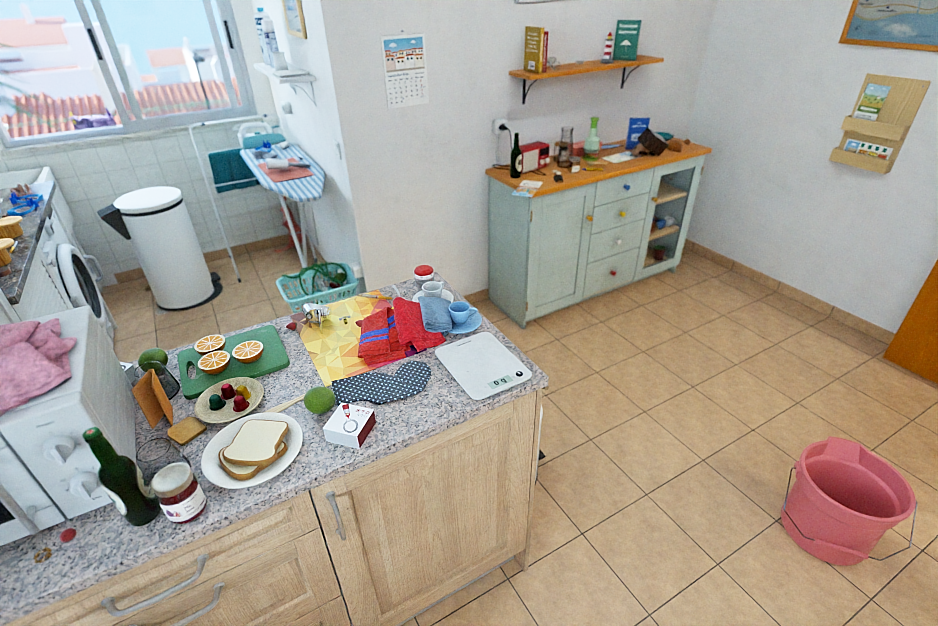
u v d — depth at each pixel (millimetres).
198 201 3509
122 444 982
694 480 2057
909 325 2505
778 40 2786
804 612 1632
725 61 3076
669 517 1922
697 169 3009
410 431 1105
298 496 1036
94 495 930
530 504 1548
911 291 2592
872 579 1714
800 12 2655
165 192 2980
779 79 2840
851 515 1593
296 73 2360
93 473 904
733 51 3017
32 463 846
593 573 1751
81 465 890
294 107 2960
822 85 2666
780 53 2797
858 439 2214
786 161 2938
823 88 2666
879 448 2171
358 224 2541
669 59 3044
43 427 827
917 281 2557
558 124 2863
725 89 3128
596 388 2519
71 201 3150
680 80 3171
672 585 1711
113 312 3197
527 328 2953
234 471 998
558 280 2872
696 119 3360
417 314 1383
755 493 2000
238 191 3608
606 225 2844
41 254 2096
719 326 2926
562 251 2774
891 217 2573
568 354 2745
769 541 1834
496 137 2696
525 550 1685
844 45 2531
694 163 2969
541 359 2716
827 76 2634
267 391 1222
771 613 1631
